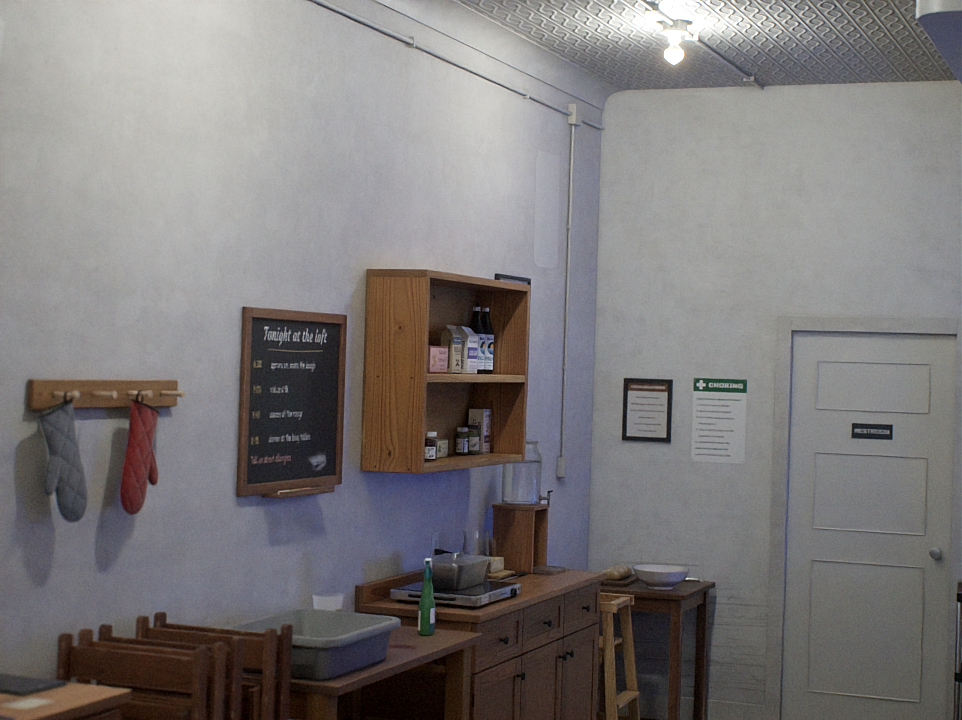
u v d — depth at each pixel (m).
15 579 4.576
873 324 8.580
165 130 5.193
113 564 5.001
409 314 6.445
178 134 5.261
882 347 8.608
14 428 4.553
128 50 4.998
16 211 4.535
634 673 8.206
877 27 7.233
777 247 8.779
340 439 6.305
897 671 8.559
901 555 8.559
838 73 8.376
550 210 8.418
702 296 8.920
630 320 9.061
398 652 5.754
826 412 8.706
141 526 5.132
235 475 5.642
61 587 4.768
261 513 5.812
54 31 4.666
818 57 7.966
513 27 7.481
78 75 4.774
